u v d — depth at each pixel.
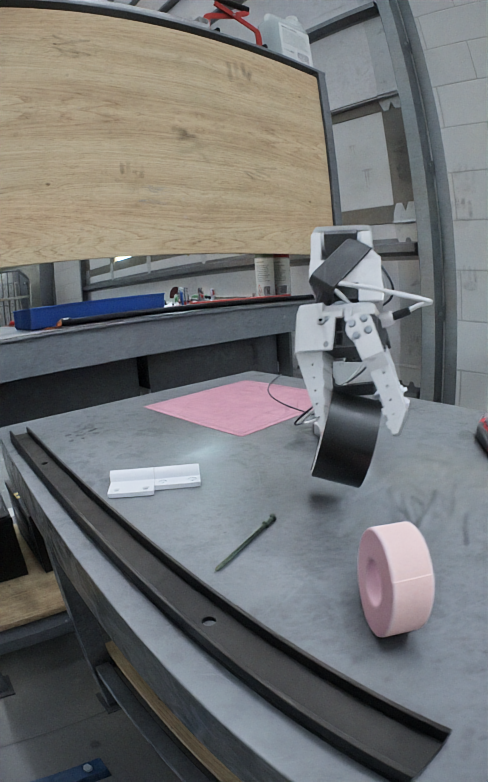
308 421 0.601
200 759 0.555
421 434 0.554
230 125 1.030
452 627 0.215
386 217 1.684
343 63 1.597
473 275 1.477
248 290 2.488
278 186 1.163
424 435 0.549
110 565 0.319
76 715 0.808
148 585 0.274
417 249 1.579
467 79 1.216
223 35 0.946
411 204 1.568
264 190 1.134
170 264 3.105
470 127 1.293
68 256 0.835
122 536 0.356
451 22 1.145
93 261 4.321
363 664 0.202
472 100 1.239
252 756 0.163
